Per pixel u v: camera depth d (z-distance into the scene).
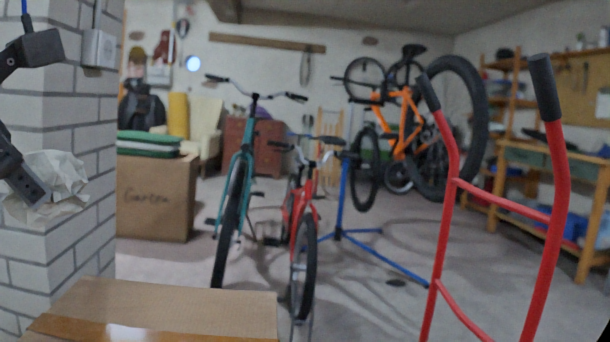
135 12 4.258
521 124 3.229
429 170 4.220
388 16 4.155
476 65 4.100
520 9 3.179
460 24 4.072
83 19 0.717
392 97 2.110
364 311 1.577
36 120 0.600
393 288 1.818
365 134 2.556
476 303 1.687
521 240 2.708
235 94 4.502
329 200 3.500
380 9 3.908
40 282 0.633
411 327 1.464
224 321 0.510
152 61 4.208
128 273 1.671
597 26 2.312
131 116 4.084
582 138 2.461
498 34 3.676
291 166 4.681
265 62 4.498
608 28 2.192
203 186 3.551
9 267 0.622
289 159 4.668
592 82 2.348
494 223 2.891
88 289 0.534
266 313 0.544
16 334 0.640
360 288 1.795
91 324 0.446
